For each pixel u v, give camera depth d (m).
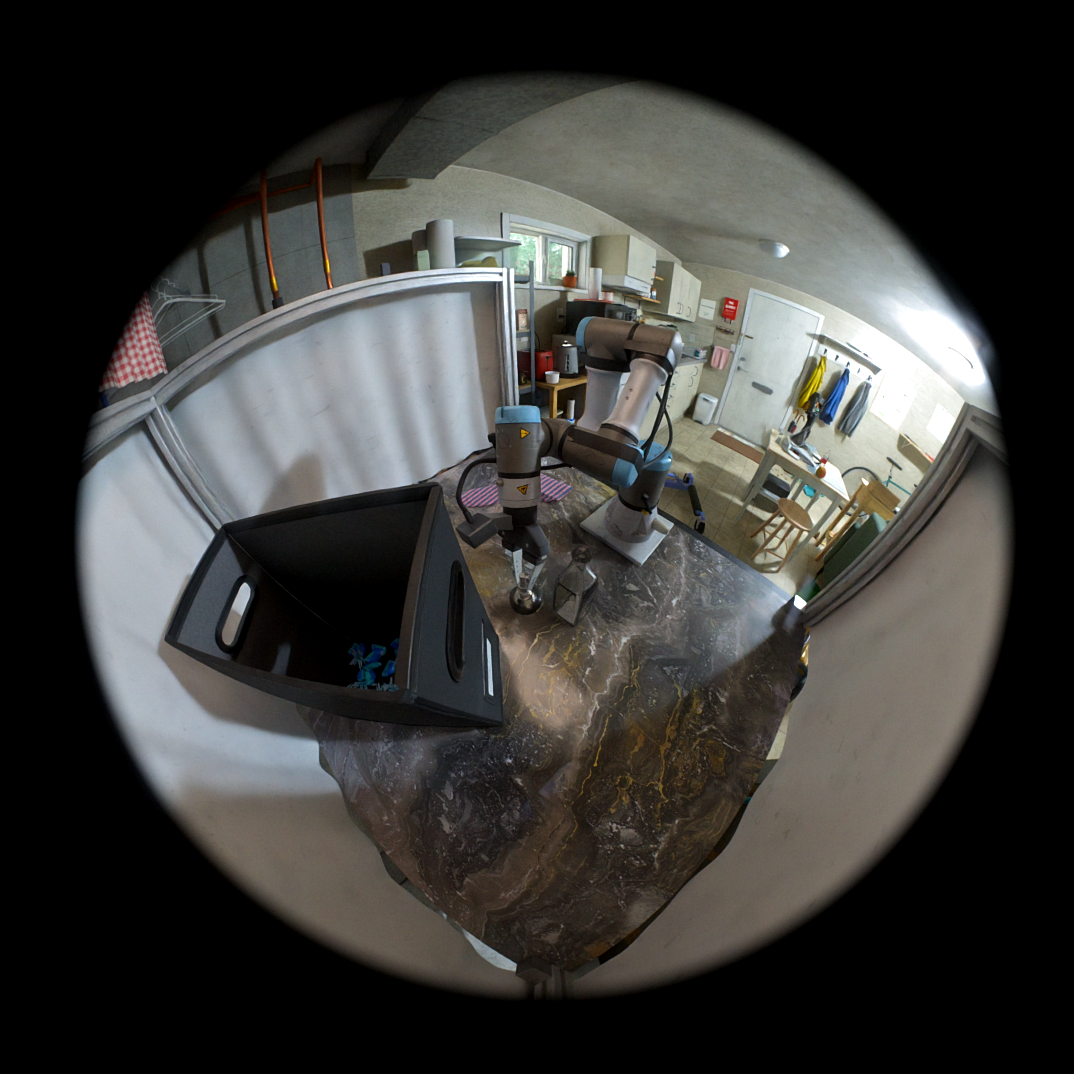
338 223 0.381
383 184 0.342
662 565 0.554
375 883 0.106
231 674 0.115
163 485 0.145
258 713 0.193
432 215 0.613
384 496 0.196
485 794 0.267
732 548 1.690
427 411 0.652
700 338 2.651
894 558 0.210
